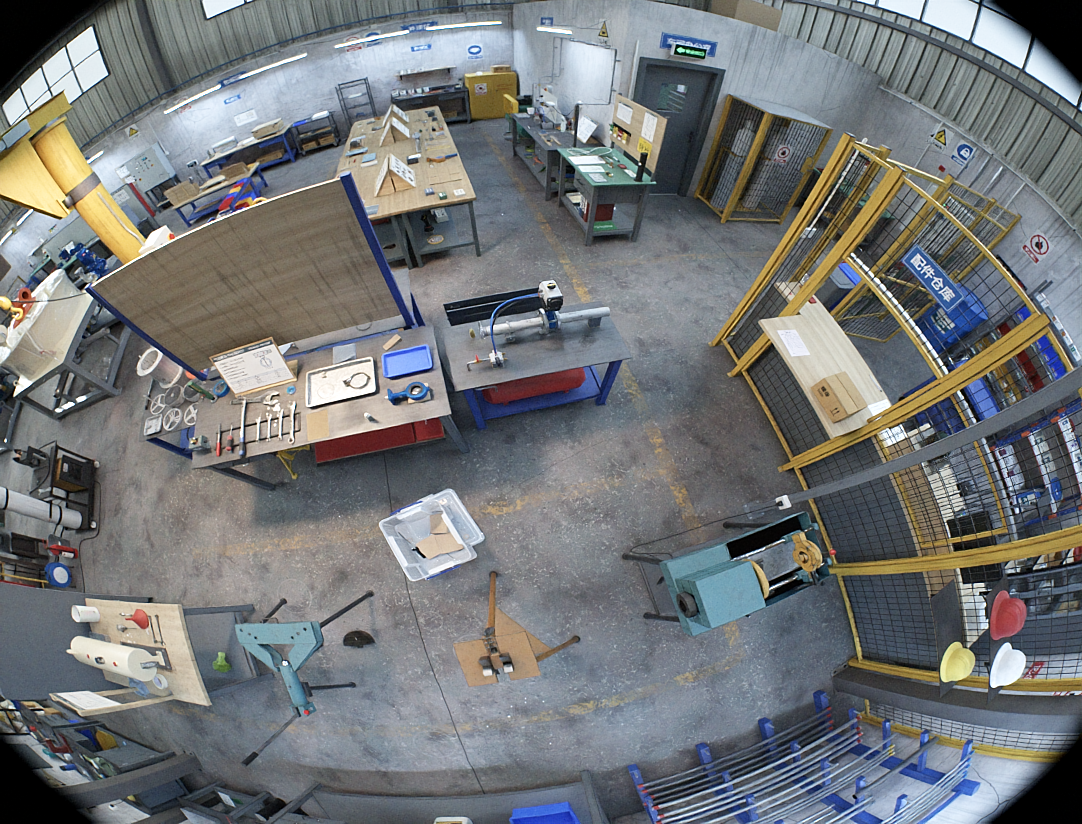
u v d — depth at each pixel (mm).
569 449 2651
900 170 943
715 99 2733
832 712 1628
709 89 2641
